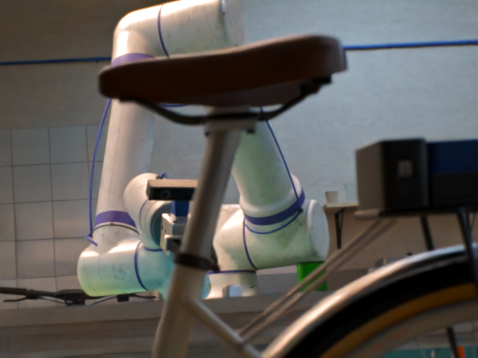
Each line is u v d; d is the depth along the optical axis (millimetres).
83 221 5455
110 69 1079
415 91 5643
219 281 2605
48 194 5468
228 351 2703
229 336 1066
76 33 5614
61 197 5469
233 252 2606
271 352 1083
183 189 1809
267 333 1467
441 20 5710
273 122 5585
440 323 1101
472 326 1110
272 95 1178
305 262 2477
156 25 2254
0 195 5457
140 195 1939
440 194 1046
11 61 5557
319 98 5615
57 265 5414
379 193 1060
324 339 1079
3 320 1448
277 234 2524
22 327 1457
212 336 1464
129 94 1068
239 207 2644
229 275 2605
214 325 1069
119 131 2180
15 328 1456
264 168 2428
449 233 5534
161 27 2248
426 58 5674
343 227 5515
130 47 2259
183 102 1129
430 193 1059
